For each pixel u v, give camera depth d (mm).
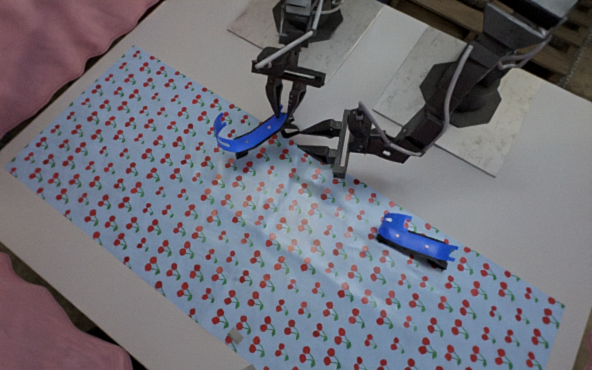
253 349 643
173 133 814
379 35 930
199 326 658
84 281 689
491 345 647
